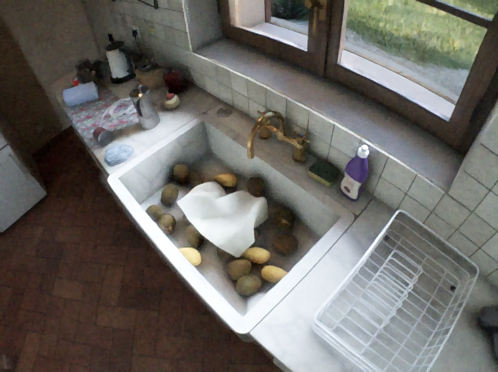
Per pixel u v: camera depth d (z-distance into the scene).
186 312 1.606
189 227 1.070
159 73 1.389
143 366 1.392
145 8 1.297
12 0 1.579
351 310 0.742
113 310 1.599
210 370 1.392
